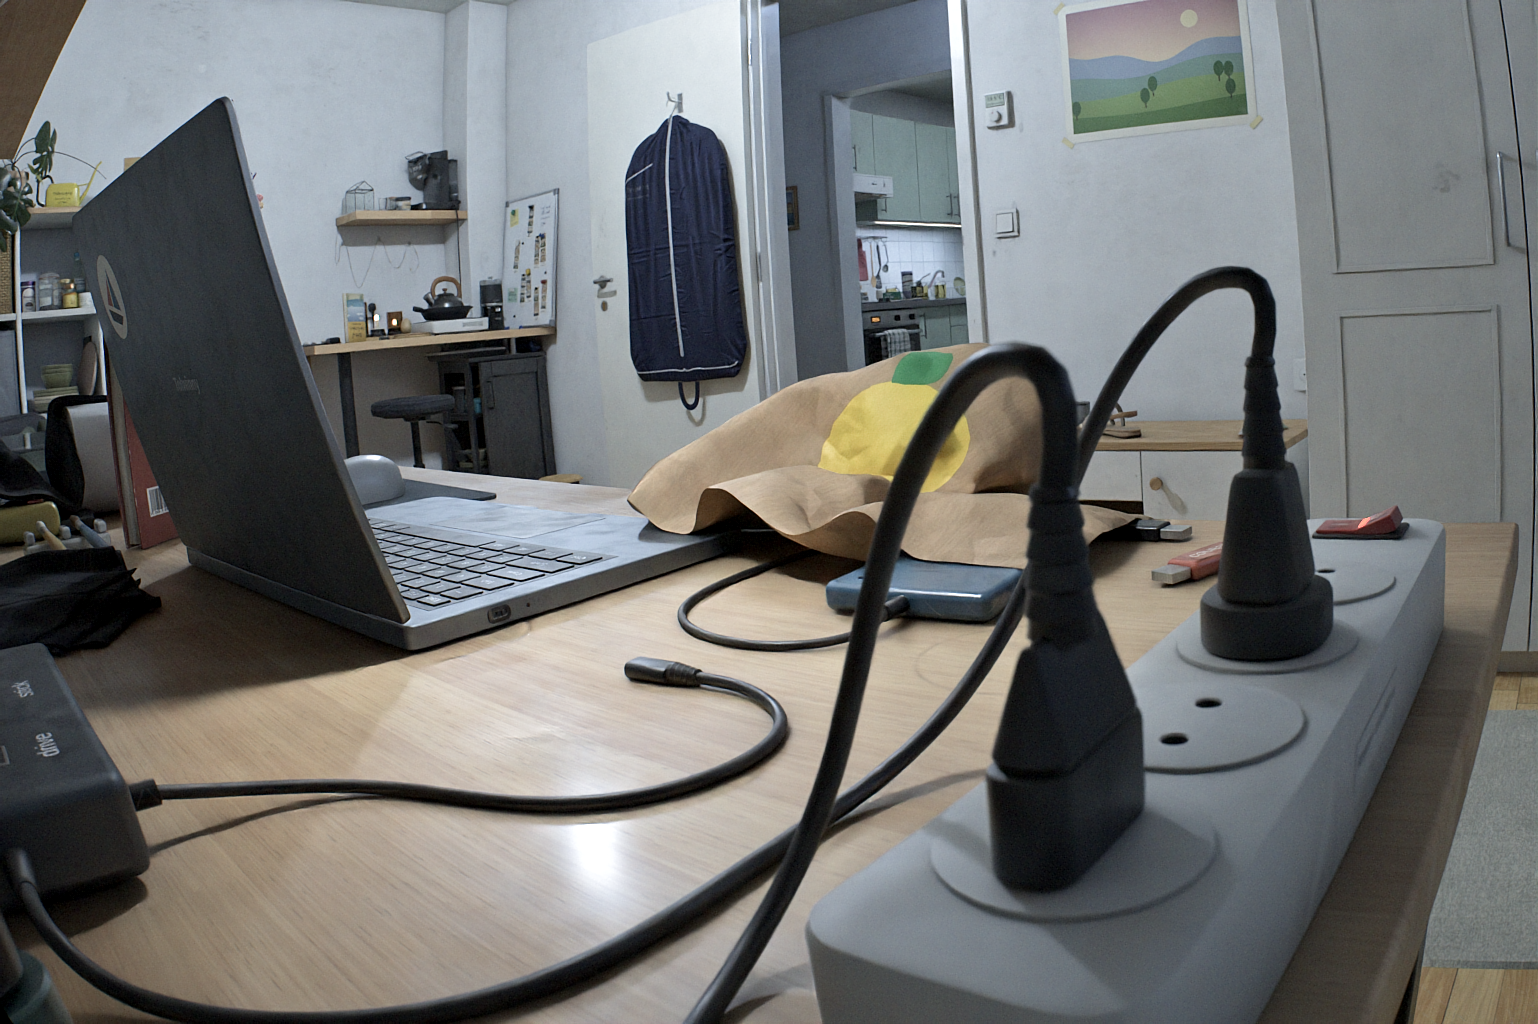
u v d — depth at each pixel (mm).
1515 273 1986
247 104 3544
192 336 379
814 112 5778
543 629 413
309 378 335
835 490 535
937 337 7102
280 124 3700
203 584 466
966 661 363
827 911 136
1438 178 2051
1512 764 1633
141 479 556
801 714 318
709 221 3674
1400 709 258
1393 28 2067
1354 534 335
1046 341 3225
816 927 132
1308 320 2218
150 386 439
